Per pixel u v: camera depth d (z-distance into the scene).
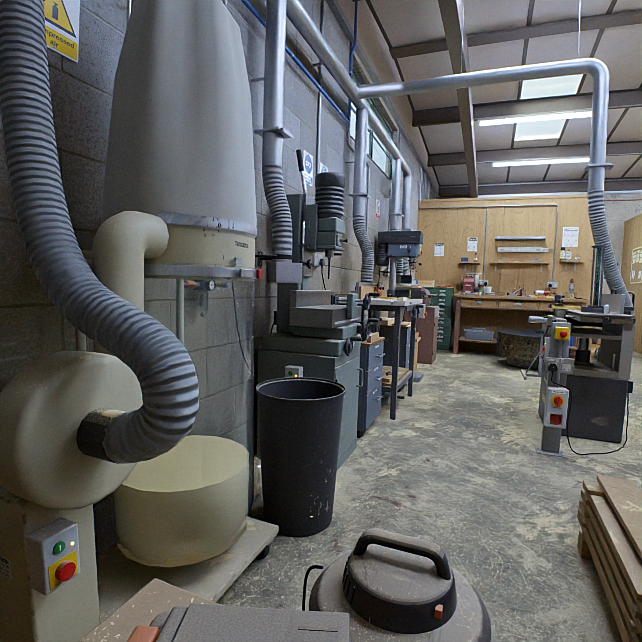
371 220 4.164
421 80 3.071
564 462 2.275
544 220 6.006
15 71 0.809
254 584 1.279
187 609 0.206
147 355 0.692
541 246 6.048
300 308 1.996
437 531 1.598
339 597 0.739
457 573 0.822
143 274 0.917
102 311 0.735
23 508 0.769
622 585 1.040
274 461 1.514
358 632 0.665
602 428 2.599
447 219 6.531
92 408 0.799
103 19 1.221
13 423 0.683
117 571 1.157
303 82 2.538
